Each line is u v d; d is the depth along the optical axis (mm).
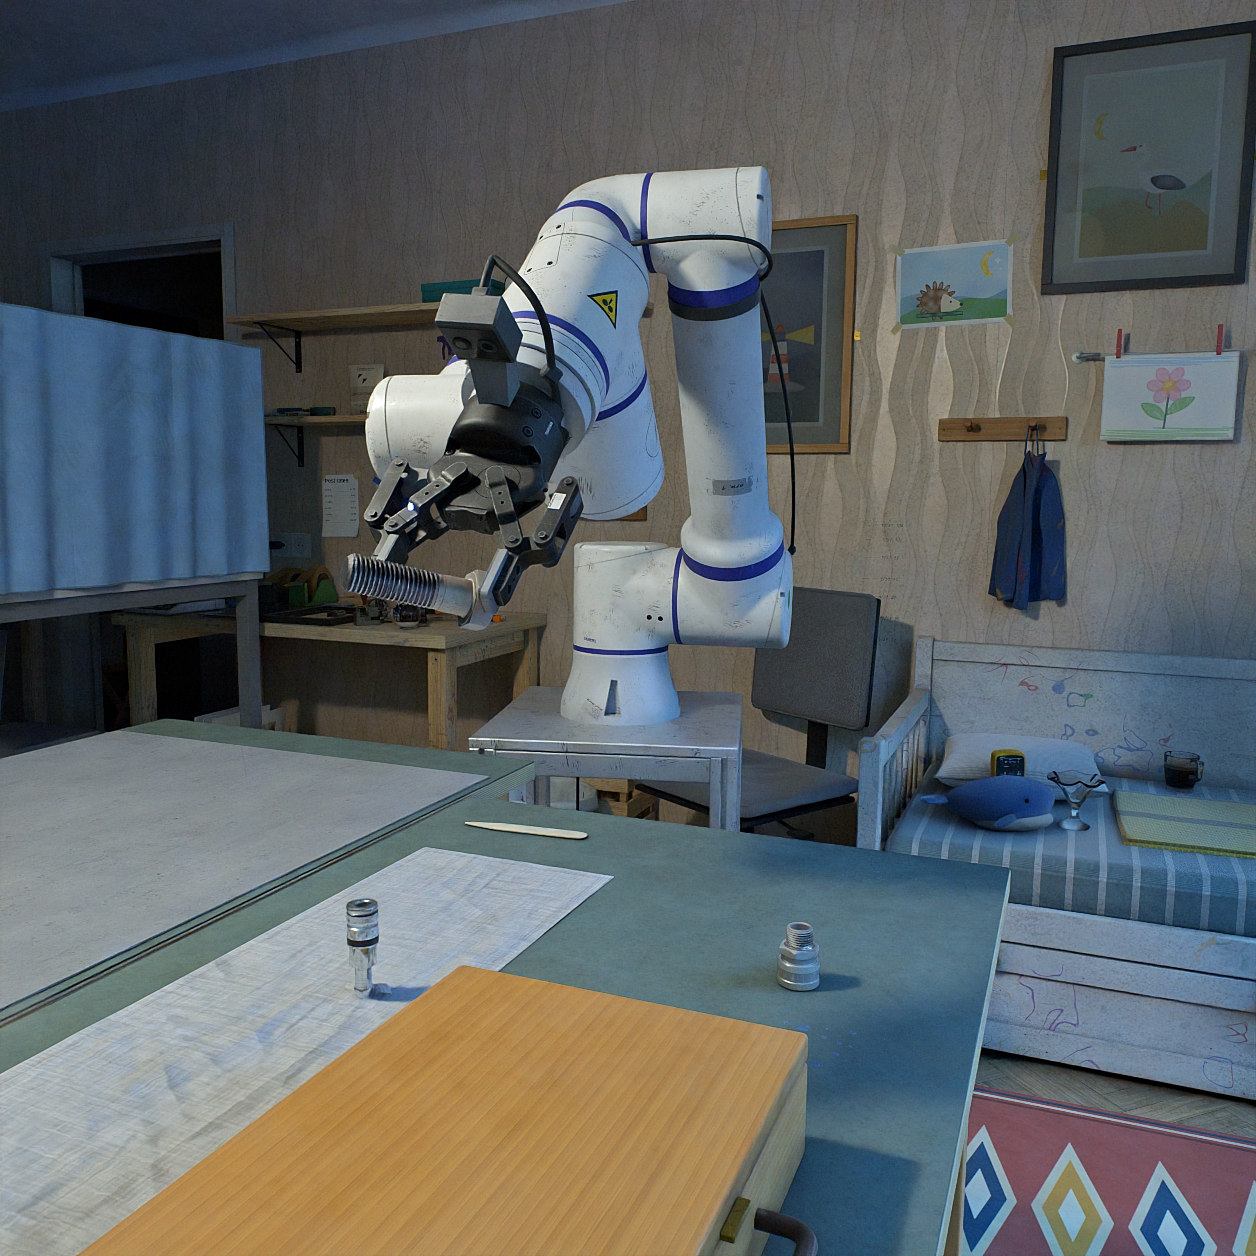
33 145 4115
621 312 813
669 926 984
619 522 3362
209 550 2881
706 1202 487
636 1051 617
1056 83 2750
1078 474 2848
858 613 2844
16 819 1275
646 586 1725
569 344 763
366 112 3548
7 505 2343
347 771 1505
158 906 1014
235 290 3818
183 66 3787
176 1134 659
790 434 1632
